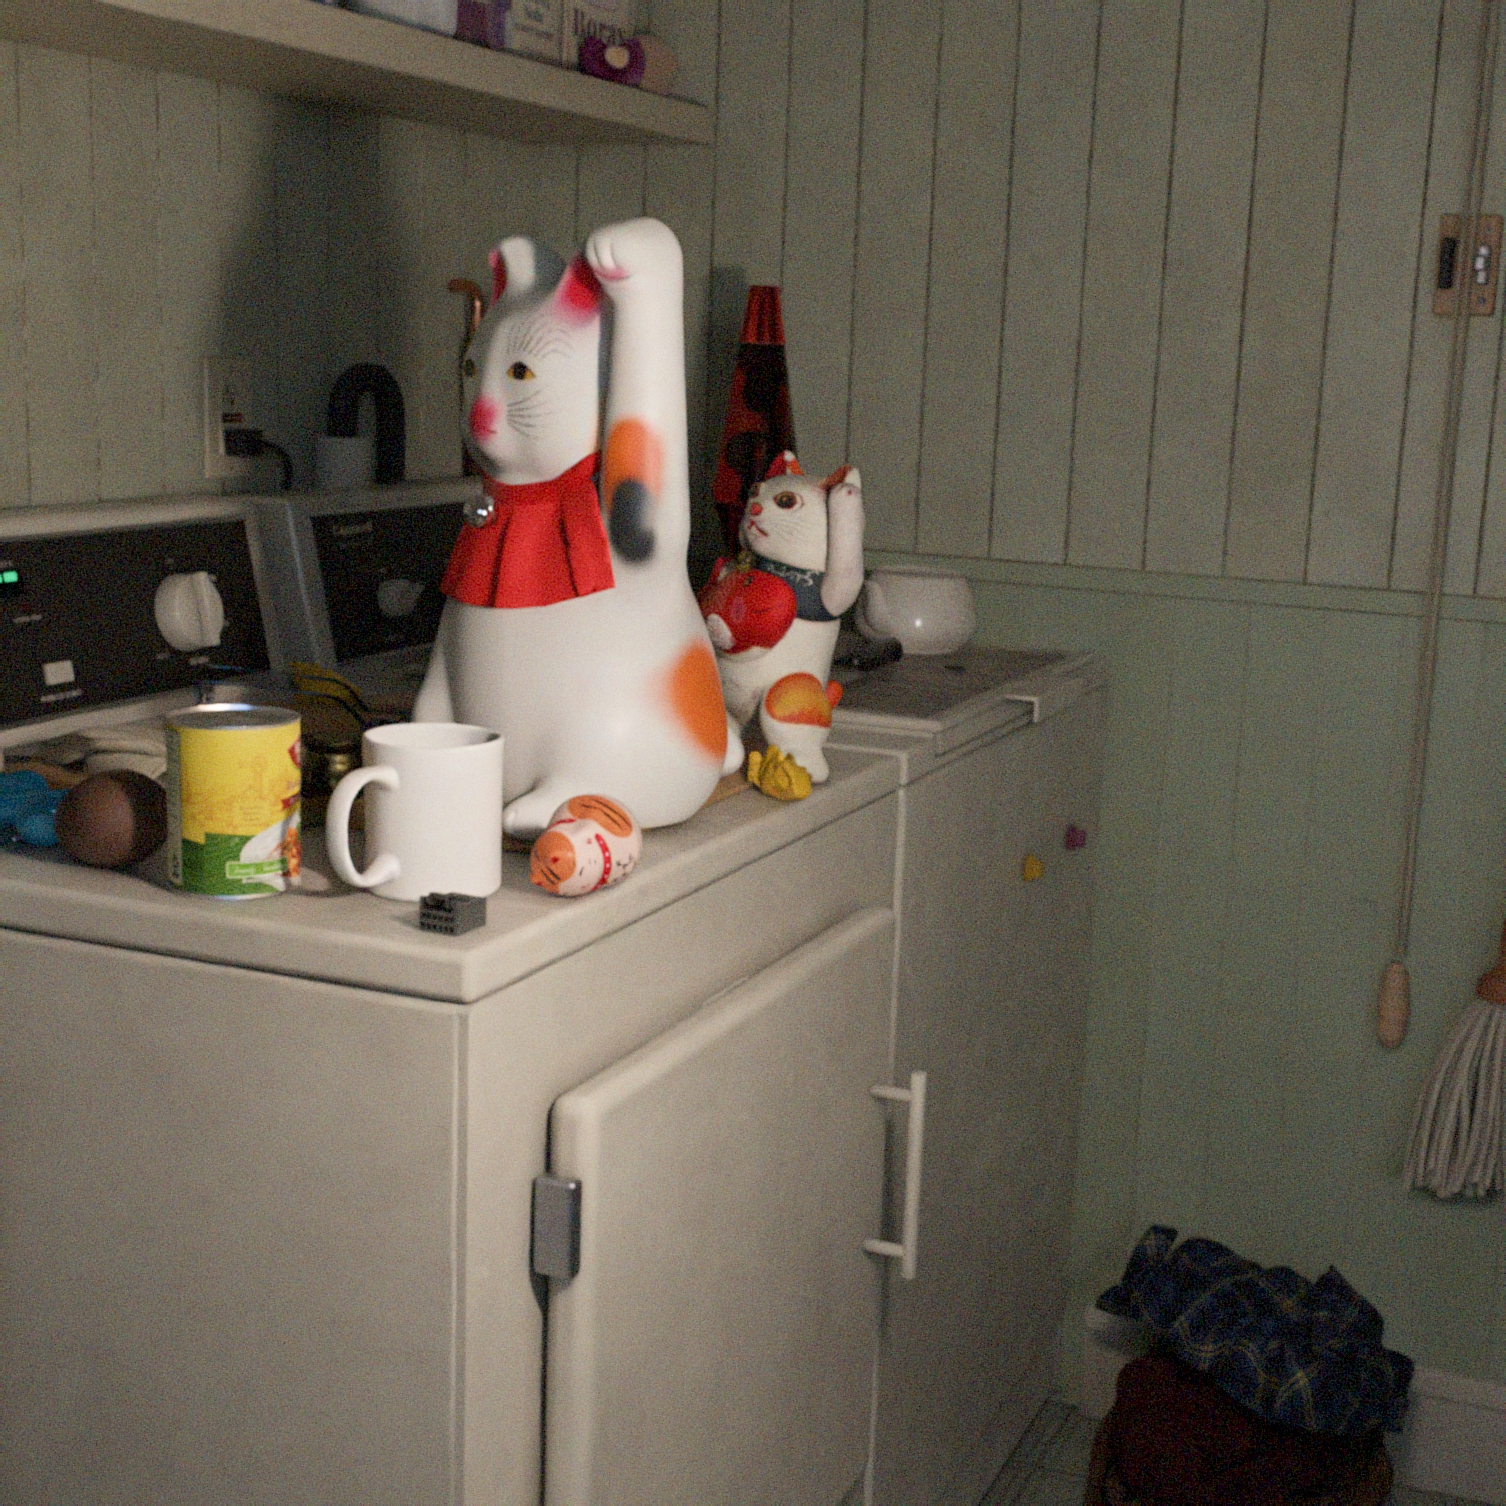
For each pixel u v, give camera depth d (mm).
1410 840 2372
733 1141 1464
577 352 1405
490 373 1437
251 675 1948
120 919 1256
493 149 2513
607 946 1330
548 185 2615
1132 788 2476
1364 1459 2355
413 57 1915
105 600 1783
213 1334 1283
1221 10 2299
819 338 2523
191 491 2077
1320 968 2433
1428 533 2313
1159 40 2327
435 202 2412
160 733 1686
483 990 1189
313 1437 1269
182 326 2038
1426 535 2314
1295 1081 2465
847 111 2465
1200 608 2413
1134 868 2491
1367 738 2371
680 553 1412
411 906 1266
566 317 1411
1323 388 2327
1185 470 2395
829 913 1685
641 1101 1320
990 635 2507
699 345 2579
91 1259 1308
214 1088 1252
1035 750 2184
